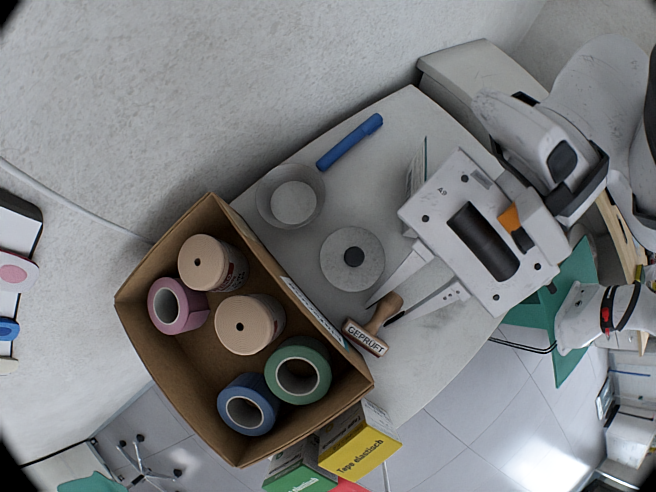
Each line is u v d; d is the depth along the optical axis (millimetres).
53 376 137
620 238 354
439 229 172
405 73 368
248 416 205
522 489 577
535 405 842
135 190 177
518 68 372
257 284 270
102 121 98
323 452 170
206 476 694
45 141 57
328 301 272
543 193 109
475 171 143
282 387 197
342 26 192
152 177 186
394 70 338
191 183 243
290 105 263
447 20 268
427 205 171
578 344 292
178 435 770
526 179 112
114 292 239
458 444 812
